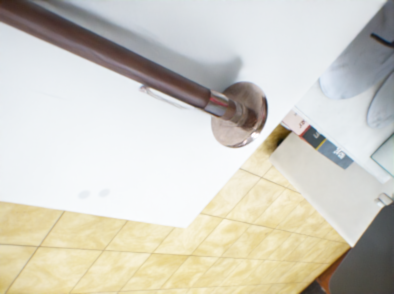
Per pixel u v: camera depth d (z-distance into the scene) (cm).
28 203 15.2
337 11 16.9
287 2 15.0
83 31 10.5
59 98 12.7
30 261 150.9
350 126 91.3
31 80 11.8
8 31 10.5
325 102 78.1
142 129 15.7
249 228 239.1
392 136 108.0
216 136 16.3
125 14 11.9
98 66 12.7
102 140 14.9
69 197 16.2
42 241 146.5
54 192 15.5
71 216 145.3
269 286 352.6
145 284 217.4
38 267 156.2
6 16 9.3
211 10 13.4
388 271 8.3
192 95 13.6
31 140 13.3
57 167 14.7
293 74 18.3
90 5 11.2
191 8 13.0
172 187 19.5
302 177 167.9
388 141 108.5
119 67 11.5
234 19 14.2
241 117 15.5
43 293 170.8
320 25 16.9
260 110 14.9
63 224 146.0
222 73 15.8
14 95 11.8
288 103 19.7
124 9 11.8
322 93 75.2
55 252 155.2
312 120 80.4
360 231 151.0
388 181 147.7
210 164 19.9
